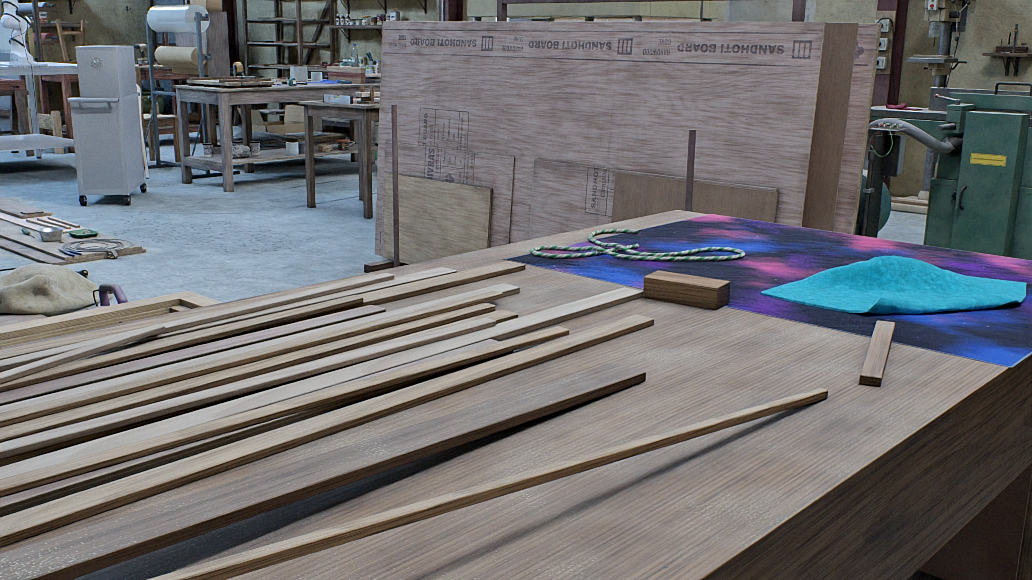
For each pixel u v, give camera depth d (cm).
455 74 489.9
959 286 165.9
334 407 111.6
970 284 166.8
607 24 426.1
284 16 1297.4
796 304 158.0
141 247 563.7
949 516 125.9
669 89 408.8
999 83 489.4
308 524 85.7
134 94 741.4
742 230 218.1
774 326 146.2
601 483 94.2
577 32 437.2
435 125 503.1
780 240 207.8
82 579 76.7
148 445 97.0
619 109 426.5
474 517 87.3
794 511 89.1
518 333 140.1
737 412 105.4
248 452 97.7
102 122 697.1
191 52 839.9
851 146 404.1
